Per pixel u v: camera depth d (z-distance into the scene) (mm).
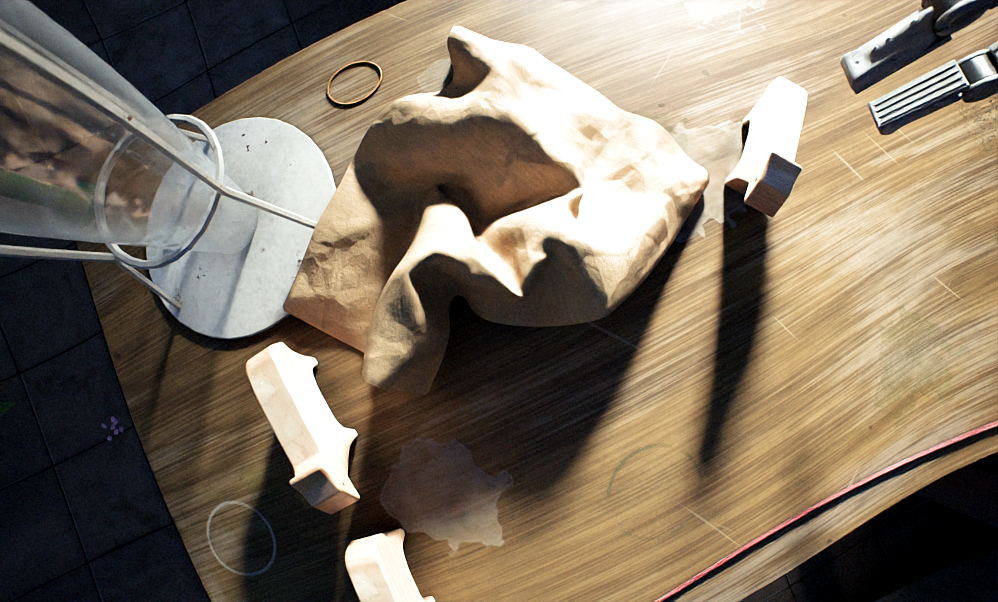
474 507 342
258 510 342
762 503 340
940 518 1098
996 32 372
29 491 1122
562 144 326
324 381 351
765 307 353
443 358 351
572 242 290
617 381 349
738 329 351
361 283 347
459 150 316
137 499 1119
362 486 344
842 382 347
